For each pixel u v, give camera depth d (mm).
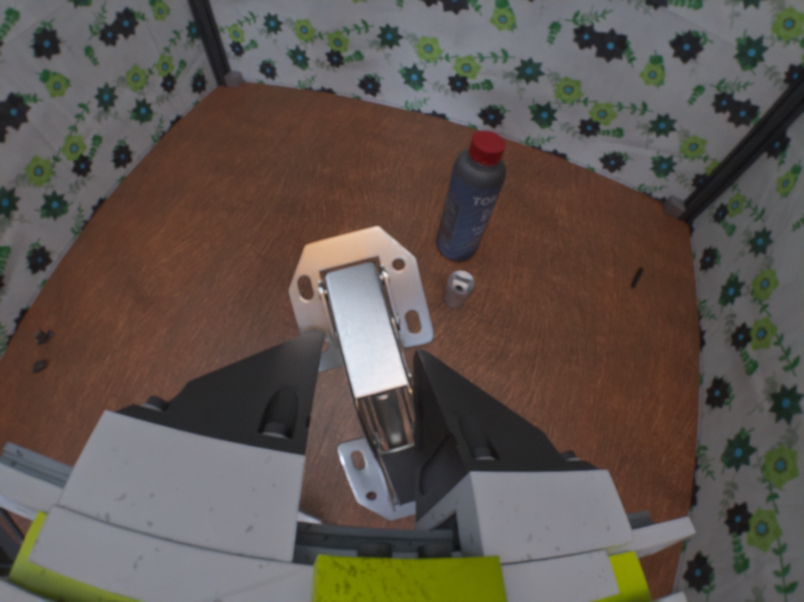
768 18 225
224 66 588
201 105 589
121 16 348
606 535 62
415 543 67
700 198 466
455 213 371
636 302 445
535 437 90
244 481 53
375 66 526
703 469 330
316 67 558
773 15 219
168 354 377
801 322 252
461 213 365
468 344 406
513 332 415
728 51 286
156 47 438
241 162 516
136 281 415
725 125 368
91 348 369
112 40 357
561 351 408
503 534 59
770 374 278
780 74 267
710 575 244
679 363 408
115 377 357
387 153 534
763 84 291
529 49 415
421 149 543
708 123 381
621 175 536
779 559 180
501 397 381
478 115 551
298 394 82
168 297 409
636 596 58
